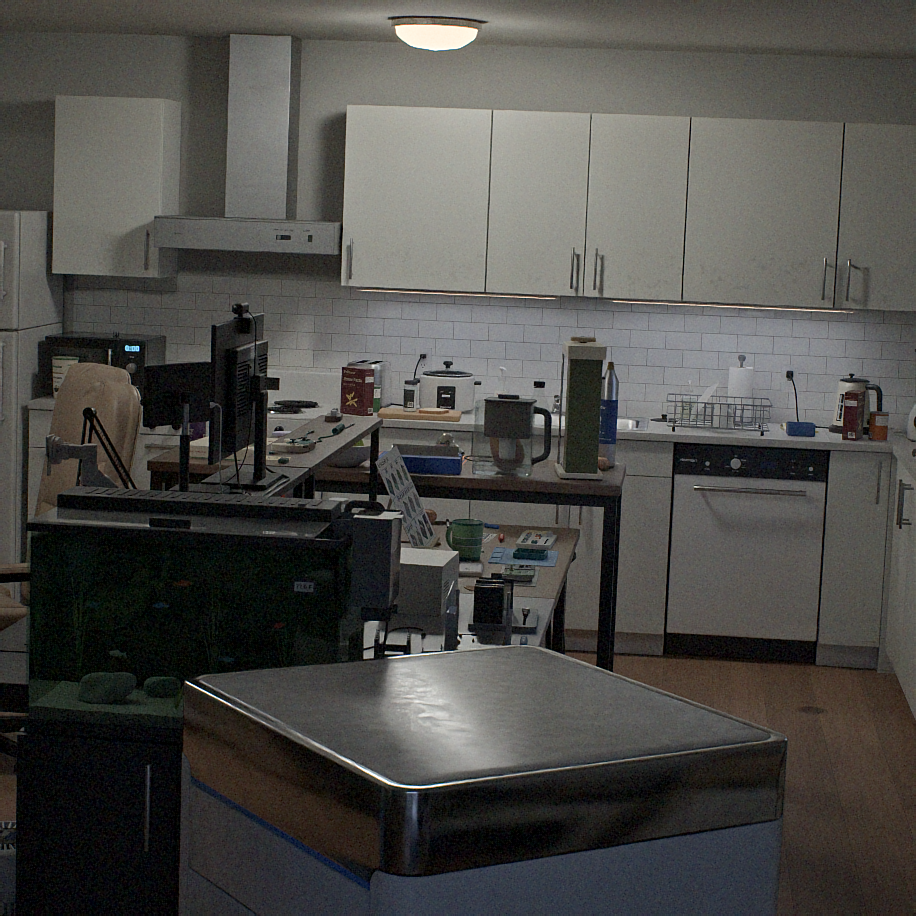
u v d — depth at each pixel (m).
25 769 4.063
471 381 8.746
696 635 8.504
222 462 6.843
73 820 4.064
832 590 8.320
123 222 8.754
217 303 9.085
